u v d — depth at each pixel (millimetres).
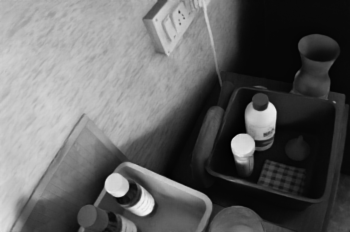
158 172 645
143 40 467
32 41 275
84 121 375
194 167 498
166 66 561
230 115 575
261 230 315
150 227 429
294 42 633
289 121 609
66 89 340
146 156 575
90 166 409
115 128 456
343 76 641
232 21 874
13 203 293
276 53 694
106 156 441
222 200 585
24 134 294
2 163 271
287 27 605
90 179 416
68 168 366
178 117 673
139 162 554
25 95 284
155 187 445
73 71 343
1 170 271
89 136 393
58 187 355
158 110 575
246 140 512
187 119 726
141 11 440
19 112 281
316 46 534
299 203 458
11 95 267
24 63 273
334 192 549
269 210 543
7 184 282
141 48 468
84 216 315
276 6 571
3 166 273
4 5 230
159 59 530
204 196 362
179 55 600
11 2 236
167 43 487
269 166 580
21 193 303
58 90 328
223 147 568
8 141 275
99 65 385
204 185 535
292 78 744
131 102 481
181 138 720
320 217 501
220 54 841
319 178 483
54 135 338
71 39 326
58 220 365
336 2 486
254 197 549
